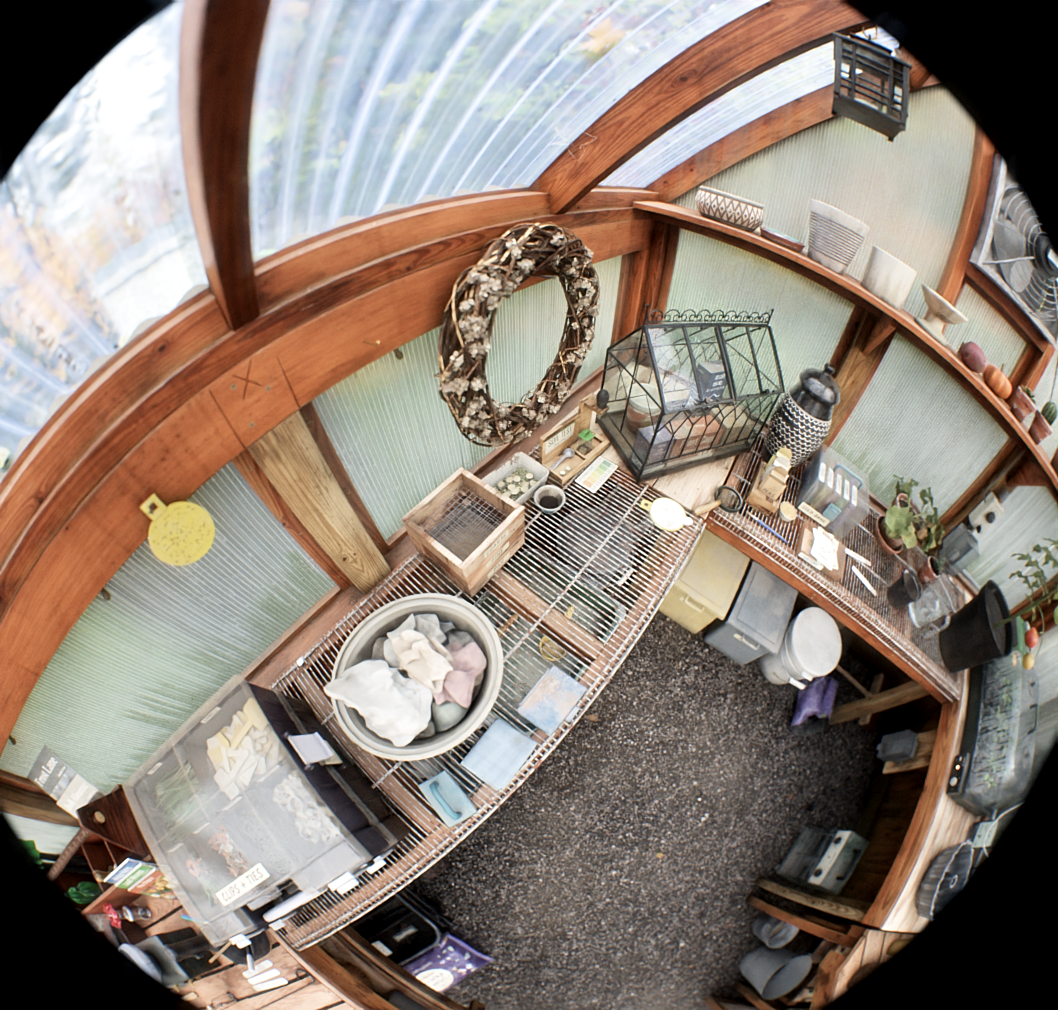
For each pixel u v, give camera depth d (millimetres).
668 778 1046
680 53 193
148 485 284
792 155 447
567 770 1109
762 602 1193
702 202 617
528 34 154
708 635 1350
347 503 592
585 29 150
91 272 119
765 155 502
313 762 390
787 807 836
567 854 887
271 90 108
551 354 973
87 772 232
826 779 850
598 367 1258
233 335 299
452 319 517
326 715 591
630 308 1103
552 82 256
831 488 745
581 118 371
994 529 429
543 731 565
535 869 850
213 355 291
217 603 507
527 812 1012
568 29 150
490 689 532
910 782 518
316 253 329
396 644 552
